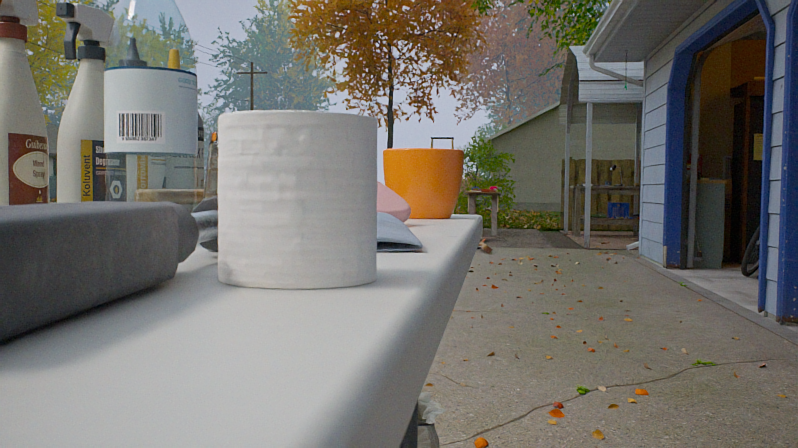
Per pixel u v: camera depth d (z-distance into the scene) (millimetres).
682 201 7421
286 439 128
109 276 255
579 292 5727
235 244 321
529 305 5057
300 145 311
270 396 153
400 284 335
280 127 310
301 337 214
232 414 141
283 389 159
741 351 3668
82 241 236
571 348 3696
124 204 291
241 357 188
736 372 3240
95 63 966
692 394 2881
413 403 254
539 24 46409
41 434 128
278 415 141
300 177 312
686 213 7618
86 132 940
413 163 1044
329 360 186
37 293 210
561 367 3298
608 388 2956
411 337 249
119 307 263
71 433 129
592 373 3195
